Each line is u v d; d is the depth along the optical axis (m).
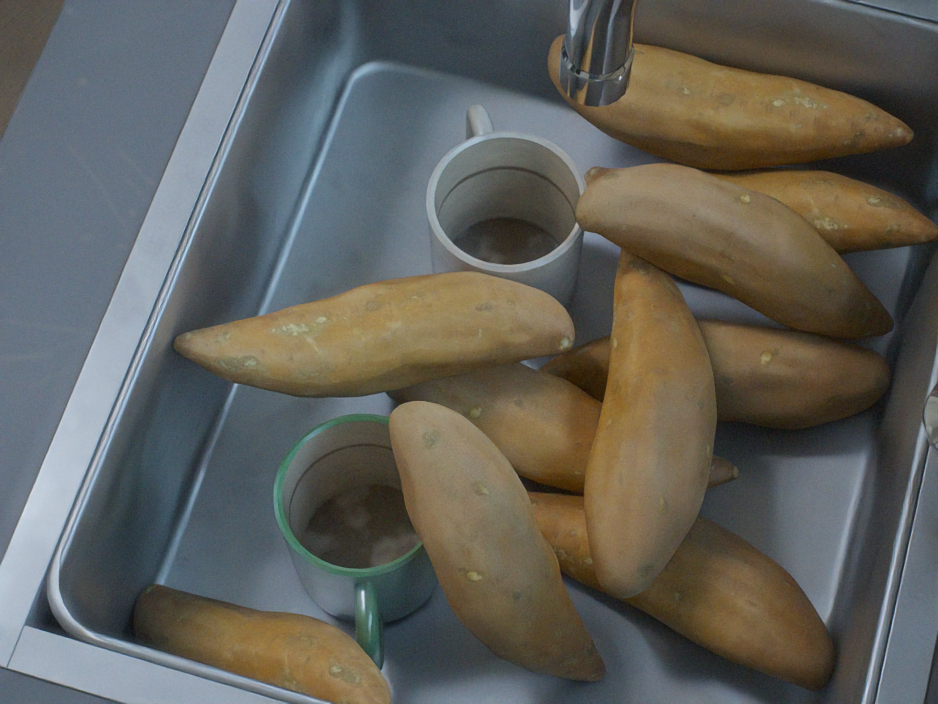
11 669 0.774
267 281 1.015
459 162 0.954
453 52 1.049
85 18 0.910
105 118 0.886
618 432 0.877
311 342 0.874
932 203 1.009
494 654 0.933
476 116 0.966
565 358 0.973
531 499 0.930
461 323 0.890
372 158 1.052
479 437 0.824
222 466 0.975
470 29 1.023
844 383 0.947
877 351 1.001
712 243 0.902
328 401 0.990
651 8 0.955
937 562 0.791
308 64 0.979
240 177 0.907
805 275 0.914
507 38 1.020
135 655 0.777
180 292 0.858
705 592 0.886
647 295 0.919
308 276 1.021
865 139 0.946
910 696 0.767
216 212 0.882
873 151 0.954
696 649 0.934
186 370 0.904
